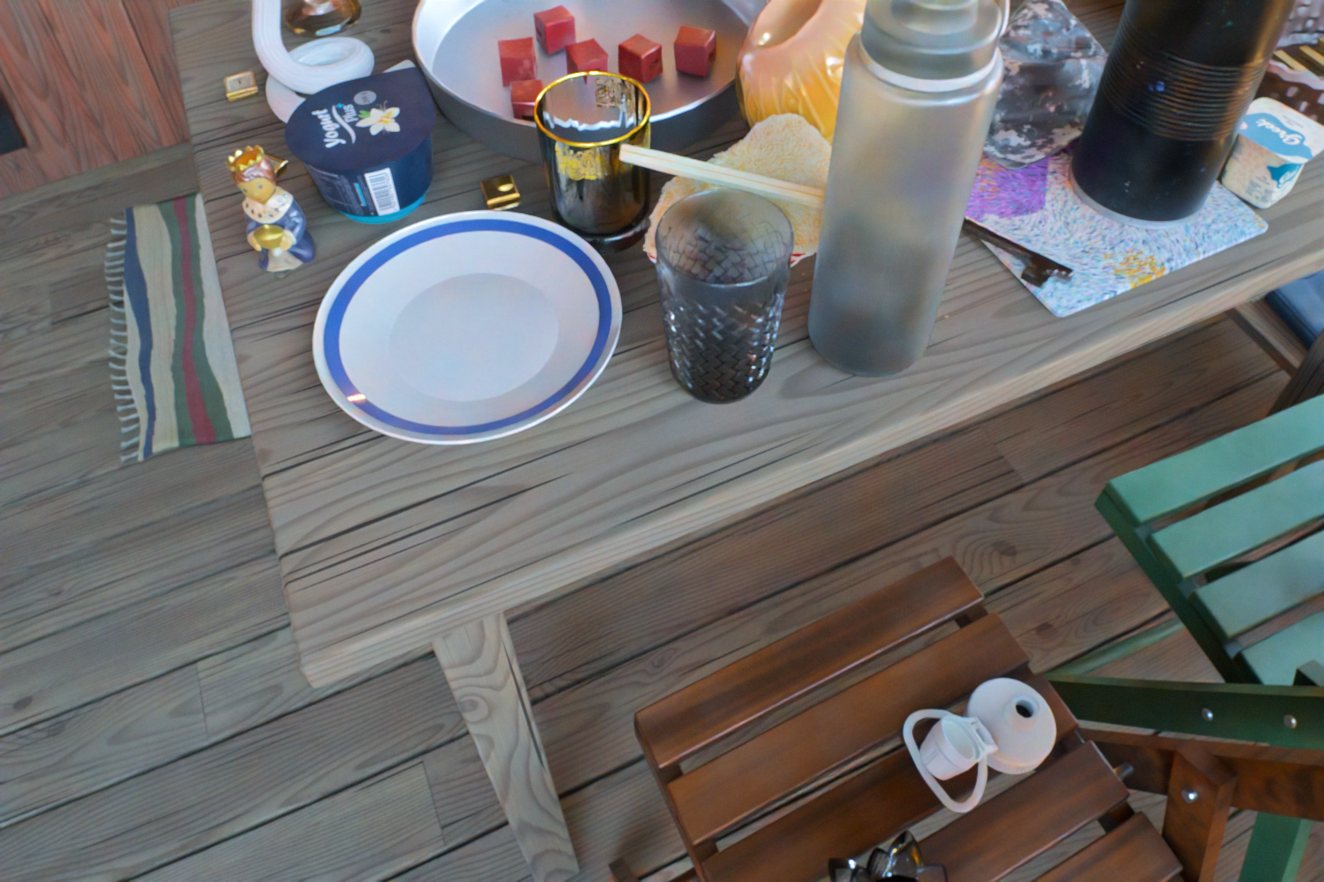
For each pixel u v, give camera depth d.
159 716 1.261
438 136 0.771
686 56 0.798
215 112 0.795
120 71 1.857
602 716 1.251
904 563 1.380
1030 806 0.746
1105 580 1.359
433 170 0.718
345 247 0.693
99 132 1.922
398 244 0.665
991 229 0.674
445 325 0.637
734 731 0.790
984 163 0.733
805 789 1.192
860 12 0.650
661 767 0.769
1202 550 0.879
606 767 1.211
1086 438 1.509
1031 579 1.362
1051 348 0.624
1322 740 0.691
